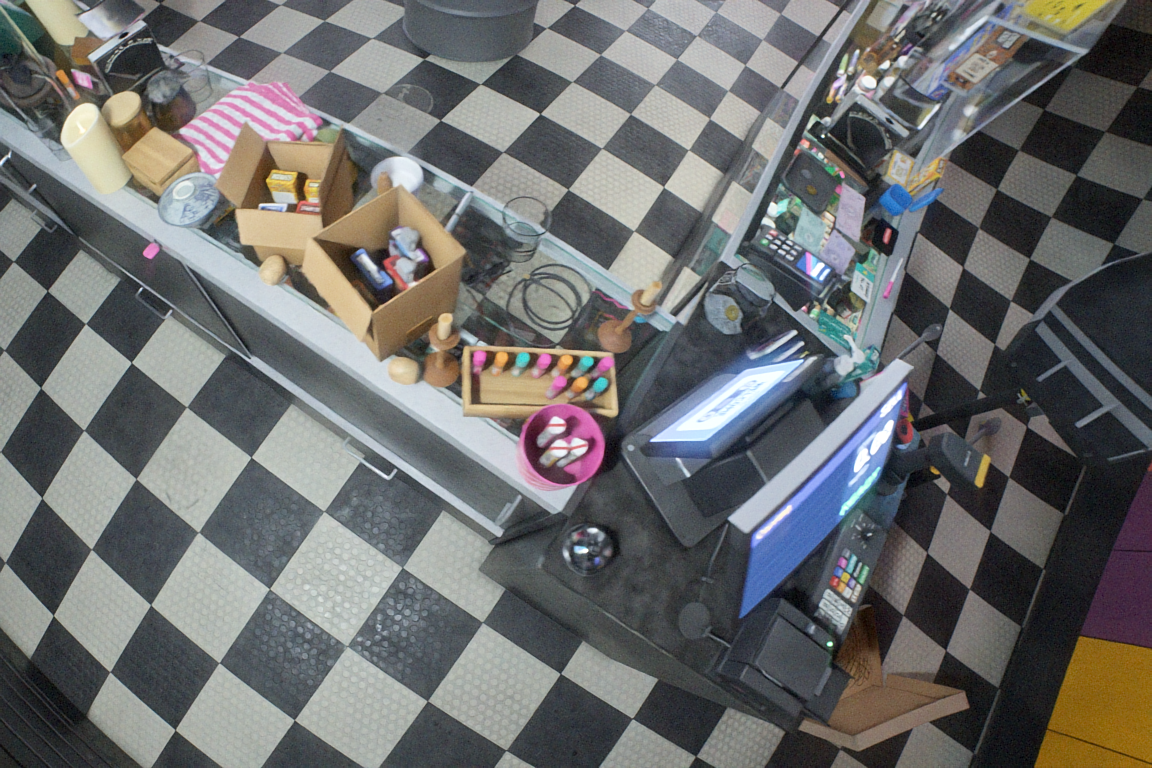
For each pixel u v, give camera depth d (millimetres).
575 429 865
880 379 601
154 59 954
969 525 1907
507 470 878
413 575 1777
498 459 881
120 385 1839
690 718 1728
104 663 1665
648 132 2148
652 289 747
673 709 1732
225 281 914
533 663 1744
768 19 2390
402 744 1679
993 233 2205
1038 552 1902
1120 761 1435
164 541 1753
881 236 1003
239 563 1755
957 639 1814
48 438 1790
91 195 940
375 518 1802
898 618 1819
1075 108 2368
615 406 858
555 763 1687
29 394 1815
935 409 1996
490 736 1696
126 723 1632
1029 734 1645
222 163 911
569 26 2267
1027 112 2357
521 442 803
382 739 1679
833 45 1134
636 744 1707
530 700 1722
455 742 1688
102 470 1782
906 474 864
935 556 1873
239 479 1803
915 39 1138
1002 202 2244
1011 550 1897
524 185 2052
